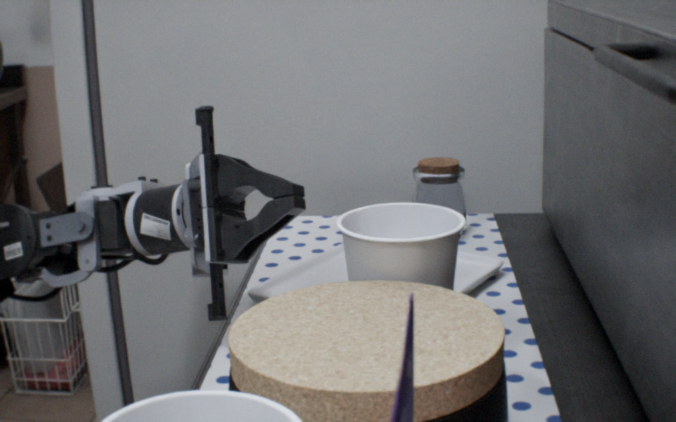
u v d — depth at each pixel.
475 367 0.463
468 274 0.840
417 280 0.596
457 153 1.152
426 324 0.520
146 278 1.231
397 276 0.594
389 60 1.126
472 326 0.514
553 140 0.936
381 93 1.138
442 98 1.134
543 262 0.894
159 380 1.272
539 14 1.096
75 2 1.134
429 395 0.448
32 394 2.608
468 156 1.152
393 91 1.136
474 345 0.488
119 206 0.759
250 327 0.525
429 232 0.660
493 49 1.112
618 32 0.643
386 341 0.499
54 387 2.628
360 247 0.599
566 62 0.845
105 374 1.277
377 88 1.137
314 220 1.058
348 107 1.146
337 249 0.909
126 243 0.758
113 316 1.260
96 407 1.294
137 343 1.259
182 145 1.176
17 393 2.611
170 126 1.170
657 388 0.533
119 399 1.287
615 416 0.584
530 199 1.161
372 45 1.123
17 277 0.764
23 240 0.751
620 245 0.640
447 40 1.114
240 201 0.729
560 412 0.596
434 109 1.139
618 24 0.643
